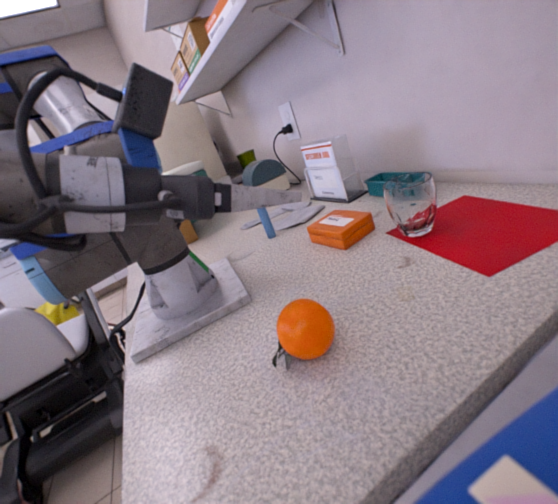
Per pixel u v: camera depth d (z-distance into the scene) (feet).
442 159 2.055
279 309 1.451
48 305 9.291
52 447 4.252
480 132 1.765
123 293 10.869
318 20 2.418
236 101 4.488
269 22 2.433
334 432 0.829
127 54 10.349
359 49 2.214
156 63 7.514
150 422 1.107
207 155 5.345
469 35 1.588
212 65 3.053
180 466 0.907
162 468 0.923
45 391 4.695
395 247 1.569
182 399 1.152
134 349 1.502
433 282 1.224
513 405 0.615
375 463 0.727
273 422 0.924
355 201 2.405
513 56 1.473
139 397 1.253
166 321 1.642
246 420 0.966
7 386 3.820
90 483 4.262
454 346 0.931
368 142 2.572
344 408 0.881
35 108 1.245
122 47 10.546
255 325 1.406
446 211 1.706
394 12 1.869
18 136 0.619
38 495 4.081
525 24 1.382
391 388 0.883
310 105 3.017
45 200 0.653
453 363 0.882
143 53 8.220
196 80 3.427
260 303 1.562
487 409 0.625
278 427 0.904
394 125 2.262
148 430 1.077
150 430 1.073
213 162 5.414
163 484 0.875
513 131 1.620
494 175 1.811
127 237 1.471
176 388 1.219
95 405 4.681
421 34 1.792
